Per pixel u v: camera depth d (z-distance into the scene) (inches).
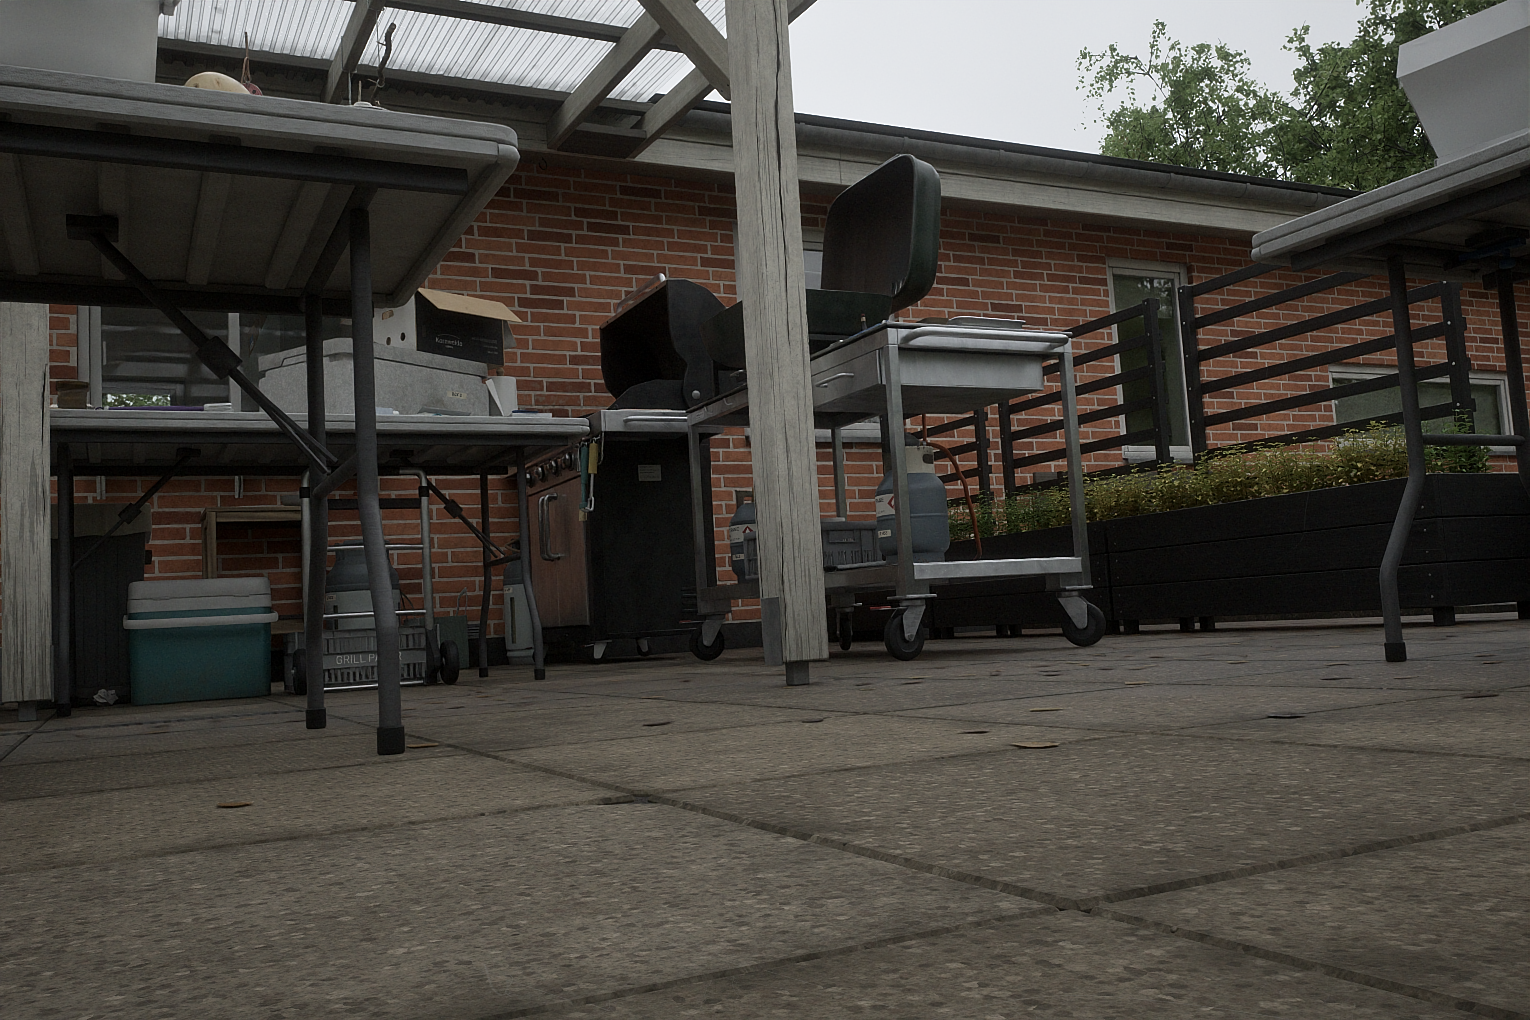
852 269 196.85
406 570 227.13
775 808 34.10
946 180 269.81
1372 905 19.99
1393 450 155.98
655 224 256.20
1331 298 342.09
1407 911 19.50
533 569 221.14
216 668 142.83
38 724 109.21
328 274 74.78
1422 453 84.10
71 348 207.54
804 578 97.44
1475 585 140.77
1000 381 144.56
